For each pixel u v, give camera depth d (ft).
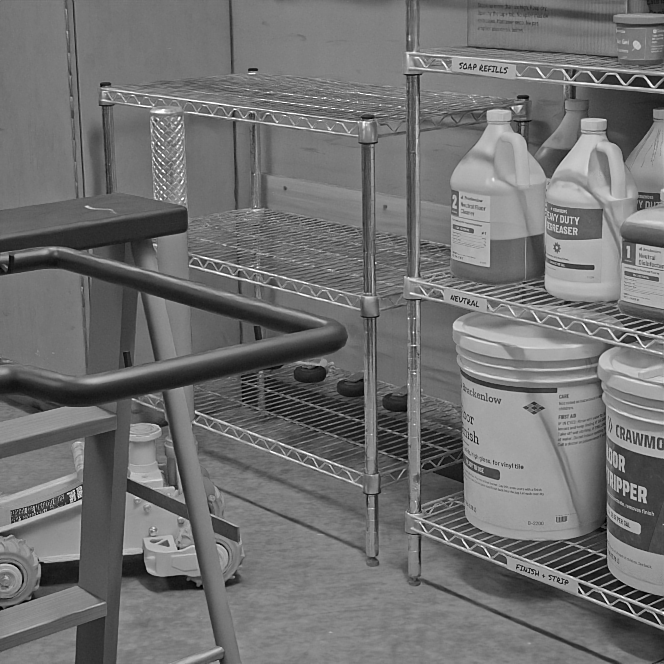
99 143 12.382
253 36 12.840
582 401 9.290
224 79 12.278
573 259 8.863
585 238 8.807
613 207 8.769
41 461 12.512
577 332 8.635
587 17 8.797
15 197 13.082
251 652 9.235
